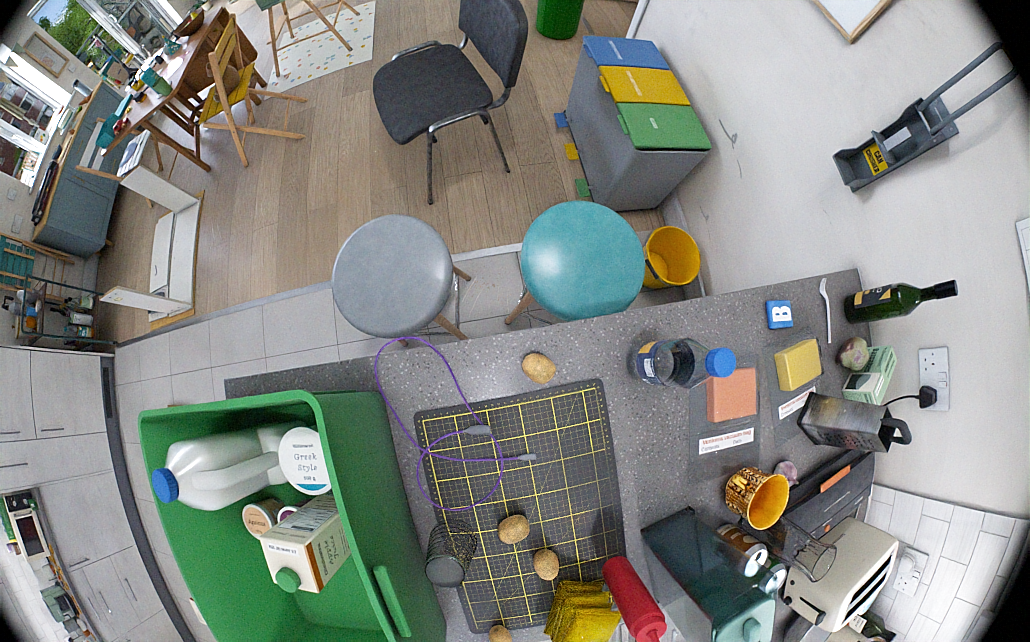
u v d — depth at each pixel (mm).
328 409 292
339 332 1411
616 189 1225
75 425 904
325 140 1539
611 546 449
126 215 1535
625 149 1017
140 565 1020
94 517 814
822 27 327
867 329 491
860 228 476
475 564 448
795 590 373
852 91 351
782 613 409
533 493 463
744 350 489
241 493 304
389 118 1059
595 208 792
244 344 1405
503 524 428
